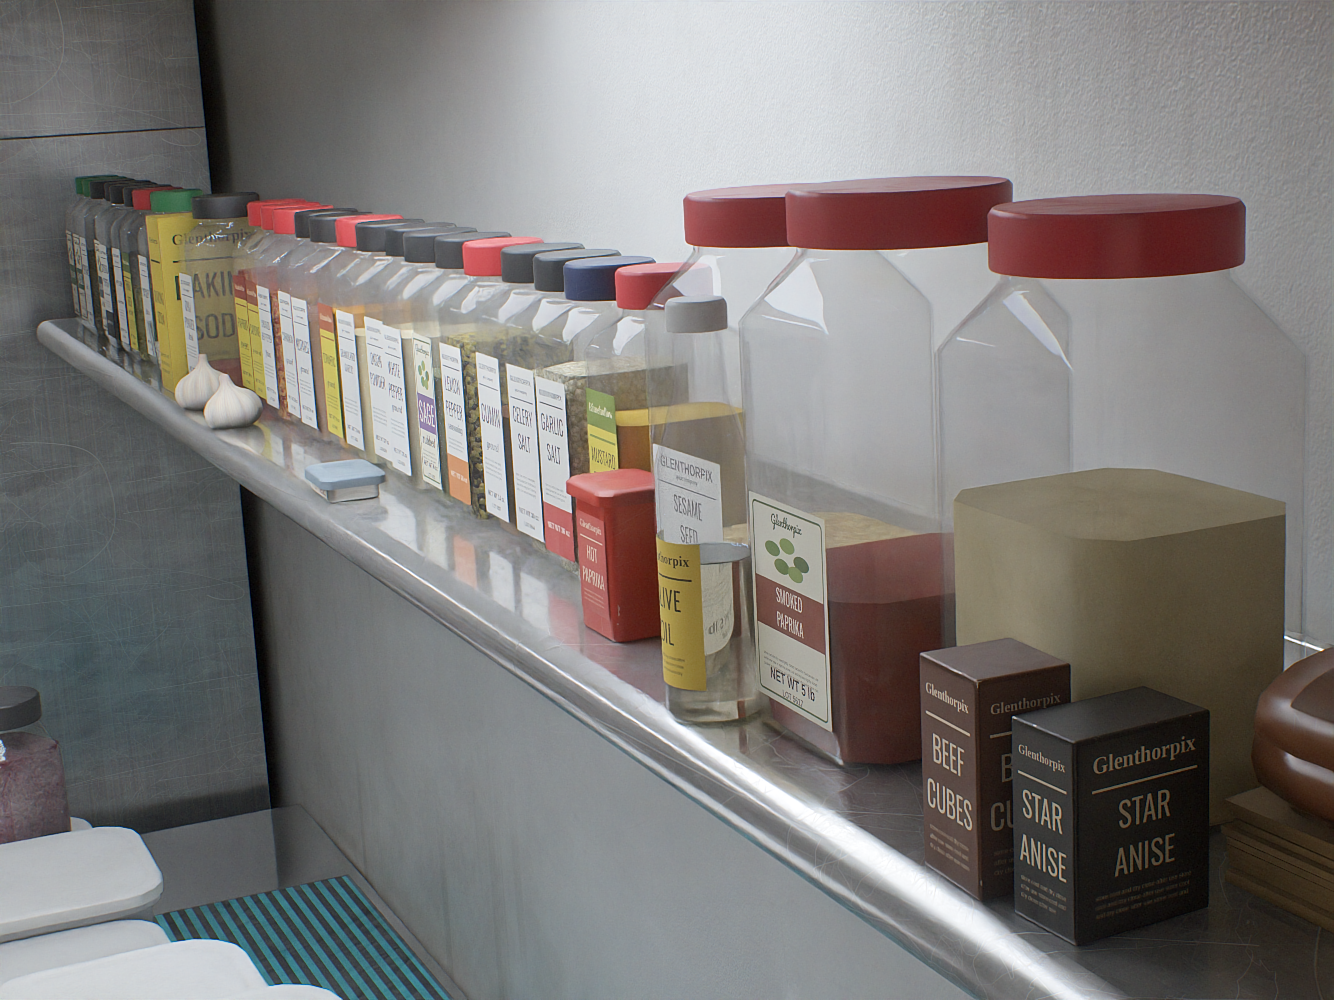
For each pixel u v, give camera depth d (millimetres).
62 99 2821
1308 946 717
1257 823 755
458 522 1445
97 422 2915
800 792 890
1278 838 745
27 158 2815
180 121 2892
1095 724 726
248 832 2964
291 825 2983
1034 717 737
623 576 1122
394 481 1598
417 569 1335
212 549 3015
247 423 1876
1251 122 1000
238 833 2962
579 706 1082
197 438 1904
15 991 1459
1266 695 723
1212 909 751
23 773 2058
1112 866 726
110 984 1463
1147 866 734
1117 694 758
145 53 2856
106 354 2423
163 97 2876
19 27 2782
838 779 903
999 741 757
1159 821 733
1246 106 1002
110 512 2945
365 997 2417
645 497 1113
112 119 2853
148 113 2872
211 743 3065
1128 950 721
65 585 2936
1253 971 700
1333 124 950
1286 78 974
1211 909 751
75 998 1443
